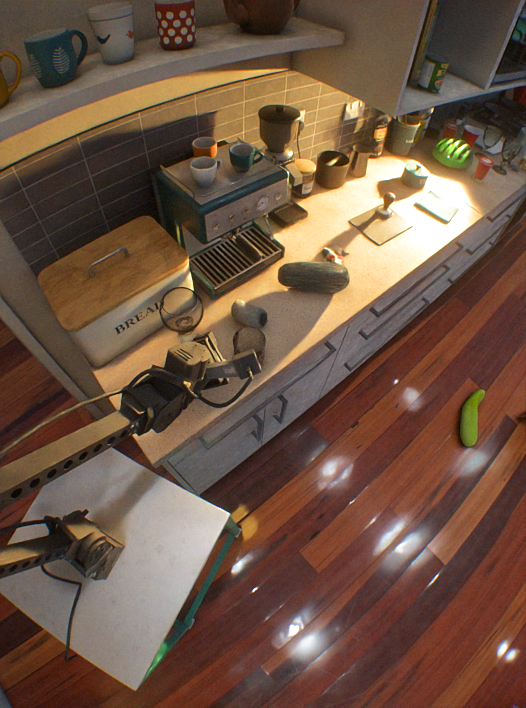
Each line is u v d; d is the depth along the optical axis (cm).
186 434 83.4
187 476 114.3
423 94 91.7
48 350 114.0
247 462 169.2
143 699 112.7
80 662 117.4
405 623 134.4
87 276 82.1
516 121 188.9
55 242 88.6
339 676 122.6
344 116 127.8
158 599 68.7
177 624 115.3
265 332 98.7
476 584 142.7
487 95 192.0
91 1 52.5
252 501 160.1
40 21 49.5
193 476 119.2
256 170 84.7
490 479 169.1
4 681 107.5
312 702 116.7
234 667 123.1
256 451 172.1
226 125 99.0
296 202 127.6
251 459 170.0
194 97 85.2
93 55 60.4
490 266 248.0
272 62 91.8
